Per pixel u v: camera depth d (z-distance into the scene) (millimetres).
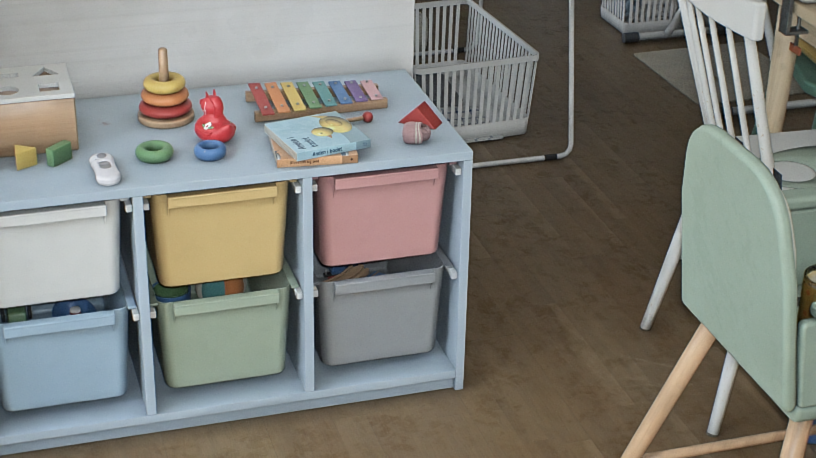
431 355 3189
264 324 2993
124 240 2996
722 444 2648
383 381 3099
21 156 2800
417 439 3004
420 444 2989
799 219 2406
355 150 2874
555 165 4152
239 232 2890
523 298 3506
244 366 3028
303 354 3031
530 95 4293
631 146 4275
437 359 3175
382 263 3447
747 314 2191
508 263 3653
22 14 3022
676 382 2485
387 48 3286
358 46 3264
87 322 2854
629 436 3028
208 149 2848
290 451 2959
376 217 2963
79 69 3105
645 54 4907
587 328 3393
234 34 3170
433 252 3048
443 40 4651
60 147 2821
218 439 2990
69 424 2939
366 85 3139
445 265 3060
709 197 2226
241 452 2953
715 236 2237
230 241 2894
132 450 2951
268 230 2906
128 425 2967
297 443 2983
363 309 3045
